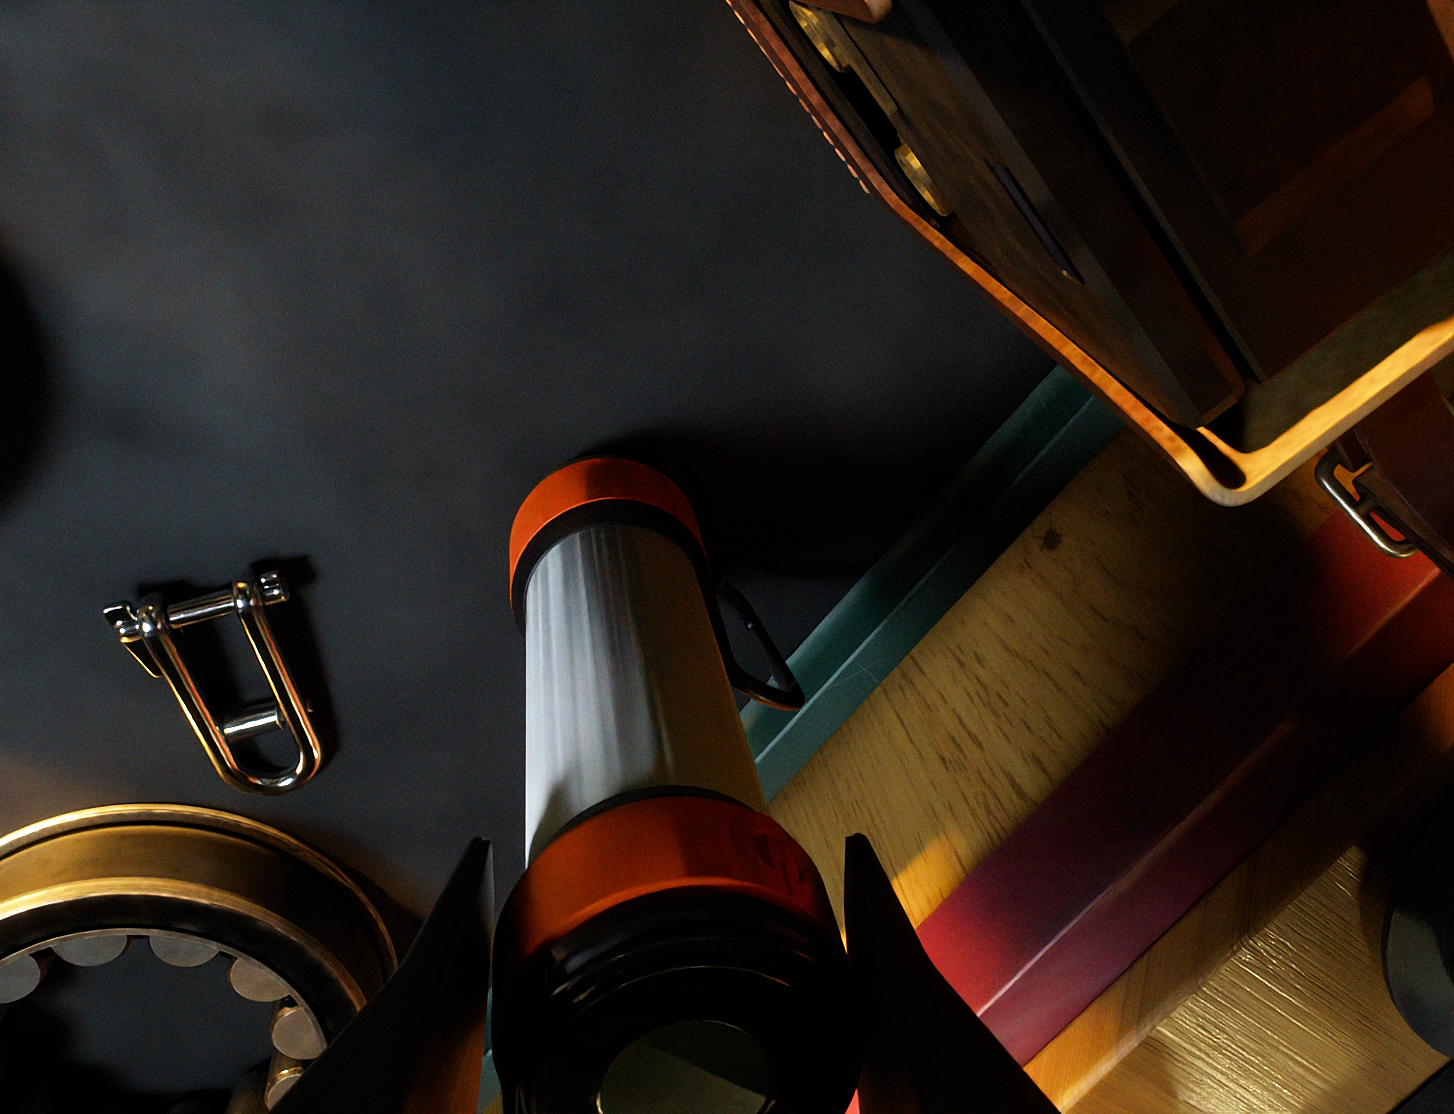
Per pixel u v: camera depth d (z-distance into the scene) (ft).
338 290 0.932
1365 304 0.524
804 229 0.968
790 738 1.083
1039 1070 1.006
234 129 0.880
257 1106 1.140
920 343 1.018
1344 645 0.927
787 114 0.933
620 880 0.551
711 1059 0.545
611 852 0.568
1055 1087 0.986
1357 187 0.503
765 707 1.120
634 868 0.555
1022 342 1.031
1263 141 0.480
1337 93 0.477
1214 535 1.136
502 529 1.023
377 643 1.044
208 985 1.146
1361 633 0.922
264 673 1.003
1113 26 0.458
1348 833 0.918
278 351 0.942
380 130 0.894
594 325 0.971
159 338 0.925
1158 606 1.140
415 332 0.952
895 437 1.046
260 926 1.026
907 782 1.271
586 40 0.893
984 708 1.244
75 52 0.848
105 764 1.048
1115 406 0.586
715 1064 0.546
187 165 0.884
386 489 0.995
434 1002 0.513
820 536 1.070
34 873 1.014
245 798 1.080
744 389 1.010
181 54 0.858
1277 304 0.517
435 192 0.916
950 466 1.064
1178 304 0.511
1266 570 1.067
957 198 0.640
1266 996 0.961
